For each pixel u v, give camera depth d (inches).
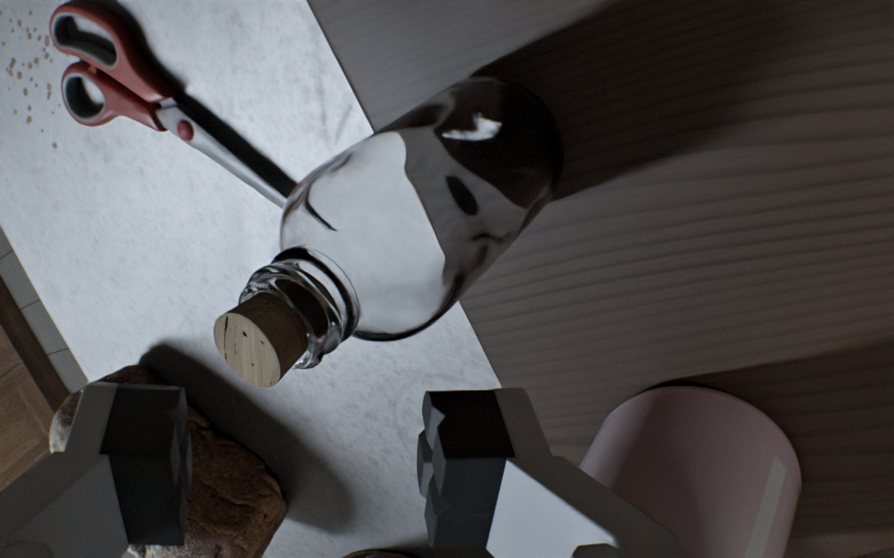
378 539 19.00
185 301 18.09
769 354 7.63
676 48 6.63
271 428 18.86
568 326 8.79
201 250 16.79
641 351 8.45
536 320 8.98
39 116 17.81
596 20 6.88
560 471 3.86
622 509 3.61
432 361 14.81
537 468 3.87
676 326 8.06
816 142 6.35
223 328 5.18
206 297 17.55
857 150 6.16
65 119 17.24
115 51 15.14
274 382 5.17
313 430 17.96
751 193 6.93
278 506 19.00
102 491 3.59
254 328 5.00
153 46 14.49
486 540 4.26
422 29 7.85
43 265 21.34
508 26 7.36
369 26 8.14
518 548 4.02
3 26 16.92
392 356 15.31
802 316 7.23
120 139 16.44
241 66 13.59
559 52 7.24
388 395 15.95
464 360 14.38
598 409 9.16
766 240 7.07
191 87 14.50
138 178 16.76
